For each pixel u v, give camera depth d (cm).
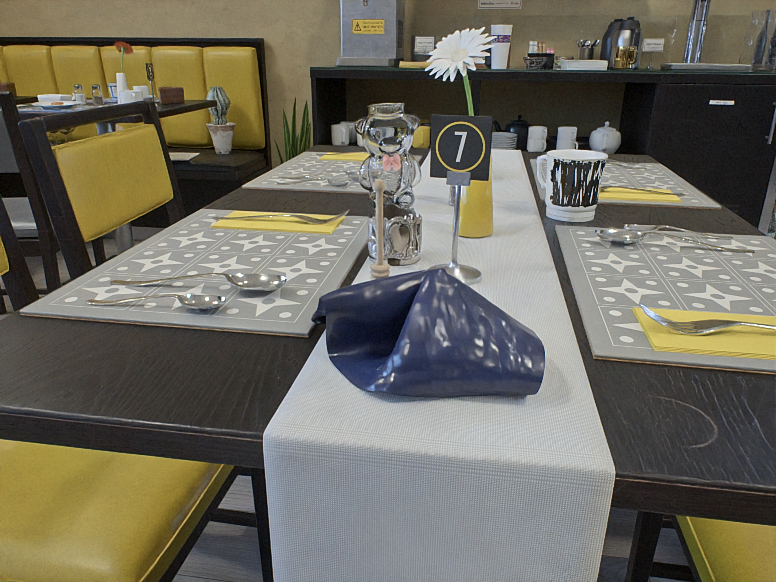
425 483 37.1
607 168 121.9
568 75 246.2
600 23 291.6
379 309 45.8
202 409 40.9
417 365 41.1
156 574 67.9
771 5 277.9
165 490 75.7
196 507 75.8
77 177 111.6
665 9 285.2
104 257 232.4
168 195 143.9
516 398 42.1
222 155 314.3
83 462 81.0
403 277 47.0
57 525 70.0
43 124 105.8
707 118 243.2
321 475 38.2
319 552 40.6
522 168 123.3
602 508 35.7
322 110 278.1
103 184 118.9
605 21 290.9
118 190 123.6
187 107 251.9
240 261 67.7
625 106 295.7
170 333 51.7
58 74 327.4
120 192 124.2
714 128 244.2
